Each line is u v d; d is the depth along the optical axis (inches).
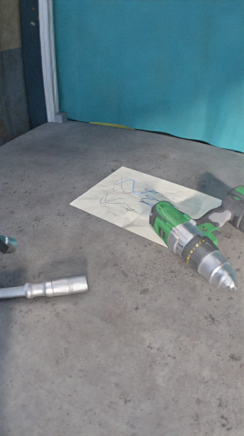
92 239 19.86
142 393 11.05
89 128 38.63
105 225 21.10
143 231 20.49
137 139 34.85
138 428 9.54
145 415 10.09
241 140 31.87
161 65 31.16
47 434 9.09
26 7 80.09
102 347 13.18
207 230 17.88
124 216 21.95
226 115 30.56
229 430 8.90
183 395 10.81
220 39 25.49
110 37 31.41
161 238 18.94
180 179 26.58
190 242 16.57
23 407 10.12
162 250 18.89
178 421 9.70
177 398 10.71
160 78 32.38
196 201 23.55
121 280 16.85
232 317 14.27
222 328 13.75
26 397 10.59
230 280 14.52
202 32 25.72
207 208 22.72
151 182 26.08
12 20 82.37
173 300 15.54
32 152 32.46
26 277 16.94
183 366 12.12
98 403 10.63
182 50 28.59
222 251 18.64
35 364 12.17
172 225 17.69
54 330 13.93
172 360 12.45
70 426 9.56
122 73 34.39
